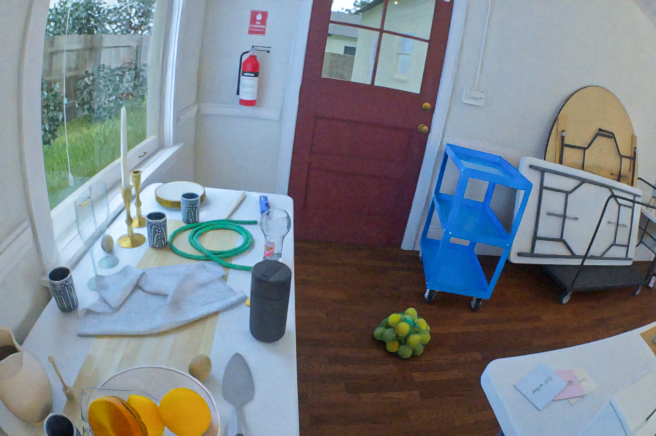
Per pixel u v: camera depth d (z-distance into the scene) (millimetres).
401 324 1647
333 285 2175
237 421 499
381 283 2266
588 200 2335
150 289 760
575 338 1873
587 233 2368
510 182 1711
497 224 2117
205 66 2043
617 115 2322
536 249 2301
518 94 2272
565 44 2102
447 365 1647
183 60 1699
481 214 2285
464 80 2212
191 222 1077
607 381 623
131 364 567
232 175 2371
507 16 2016
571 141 2322
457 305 2137
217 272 884
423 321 1704
